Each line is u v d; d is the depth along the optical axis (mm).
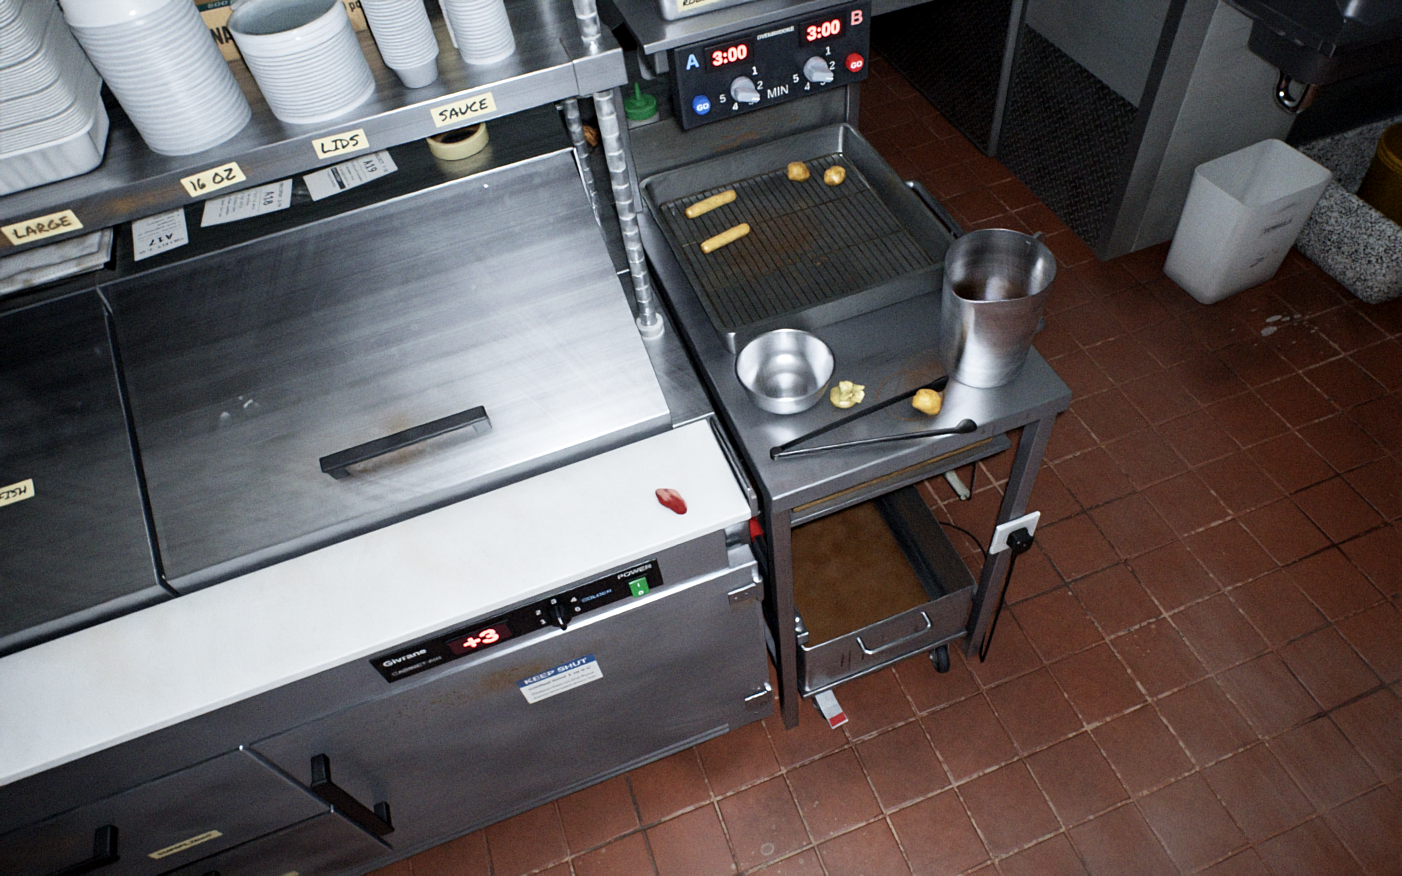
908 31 3312
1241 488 2190
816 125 1624
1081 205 2738
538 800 1706
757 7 1060
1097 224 2695
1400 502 2124
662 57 1087
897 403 1285
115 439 1177
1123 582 2061
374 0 909
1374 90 2569
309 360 1223
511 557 1134
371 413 1204
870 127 3291
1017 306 1148
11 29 824
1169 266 2641
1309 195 2351
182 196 958
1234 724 1838
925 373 1316
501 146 1343
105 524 1143
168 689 1060
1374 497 2139
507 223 1300
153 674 1075
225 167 951
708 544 1238
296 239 1277
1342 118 2612
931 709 1918
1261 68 2351
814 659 1710
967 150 3152
